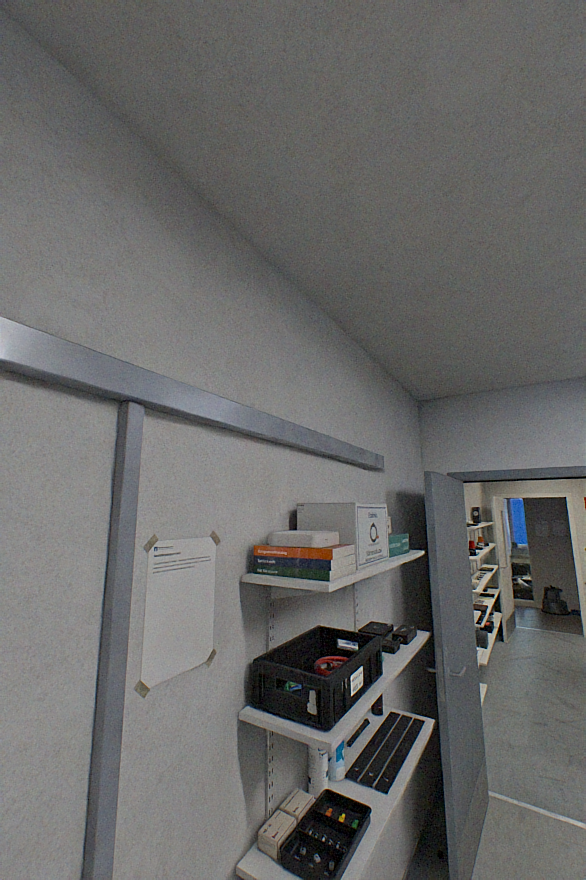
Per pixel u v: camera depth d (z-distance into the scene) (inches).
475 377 100.93
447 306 65.94
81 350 27.30
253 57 29.75
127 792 29.10
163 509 34.43
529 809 94.44
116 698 27.85
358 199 43.30
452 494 97.58
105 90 32.08
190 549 36.57
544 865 79.51
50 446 26.78
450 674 76.39
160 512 34.12
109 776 26.88
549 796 98.74
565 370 95.94
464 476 111.71
